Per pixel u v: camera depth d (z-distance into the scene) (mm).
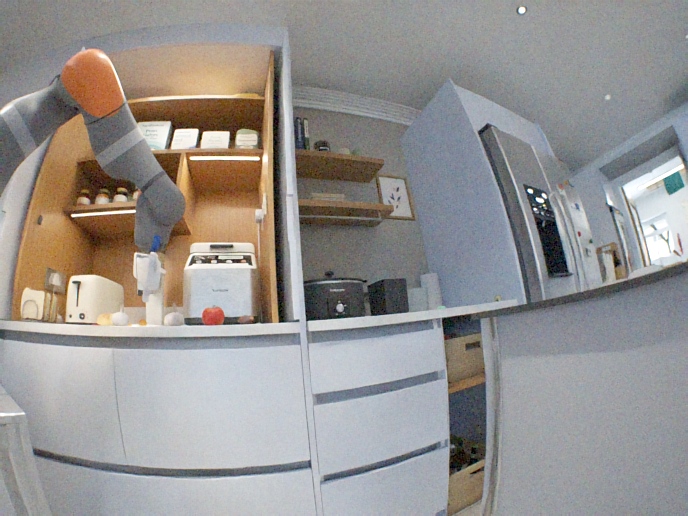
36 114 303
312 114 1723
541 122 1805
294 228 831
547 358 248
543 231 1145
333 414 724
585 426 179
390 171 1760
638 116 1242
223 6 954
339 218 1349
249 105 1249
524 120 1492
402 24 1134
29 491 166
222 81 1216
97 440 525
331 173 1547
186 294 834
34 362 515
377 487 692
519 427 267
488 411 319
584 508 136
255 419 669
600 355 182
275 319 784
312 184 1578
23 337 550
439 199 1502
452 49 1268
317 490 652
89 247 1100
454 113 1280
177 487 556
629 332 152
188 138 1175
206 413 640
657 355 116
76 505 426
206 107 1208
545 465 213
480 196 1189
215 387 665
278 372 718
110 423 553
